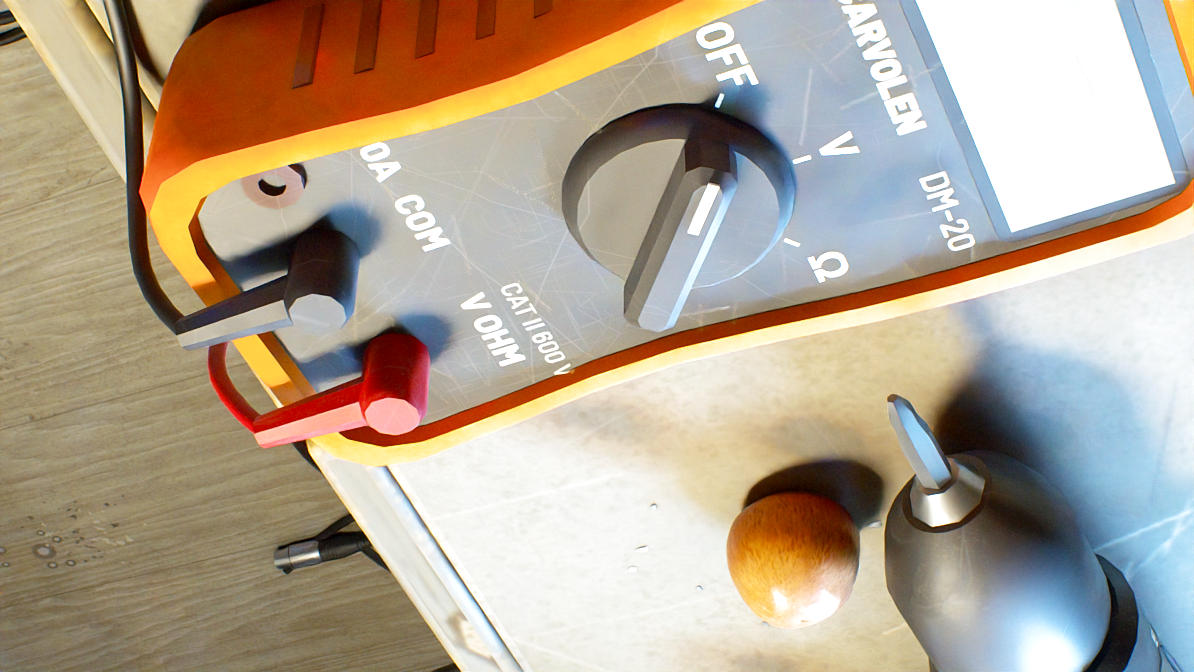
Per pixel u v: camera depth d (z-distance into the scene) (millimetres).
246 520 1762
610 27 359
